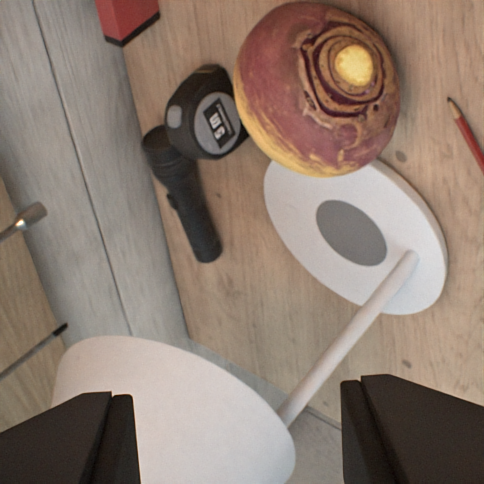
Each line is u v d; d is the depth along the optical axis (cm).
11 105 89.0
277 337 114.6
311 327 108.4
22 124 91.0
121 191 106.8
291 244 97.2
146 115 102.1
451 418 8.3
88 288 108.8
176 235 114.2
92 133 99.3
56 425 8.7
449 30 70.2
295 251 97.5
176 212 104.5
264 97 70.4
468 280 86.6
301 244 96.1
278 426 73.1
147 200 111.2
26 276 96.3
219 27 85.9
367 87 69.9
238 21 83.8
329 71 69.1
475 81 71.7
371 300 83.1
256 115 72.0
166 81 96.0
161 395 70.0
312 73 68.9
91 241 106.0
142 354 71.5
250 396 71.6
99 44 95.0
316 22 70.4
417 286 89.0
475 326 90.1
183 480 68.6
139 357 71.5
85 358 73.9
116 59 97.8
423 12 70.6
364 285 94.0
